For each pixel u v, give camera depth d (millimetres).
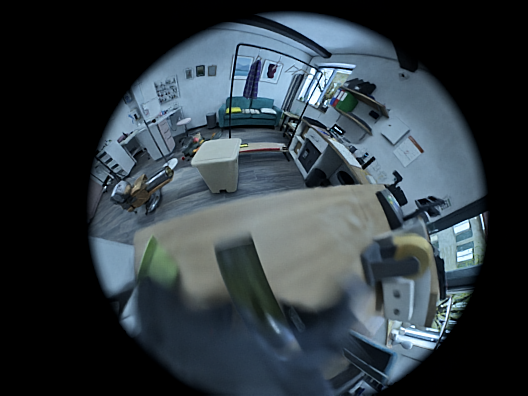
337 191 258
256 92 482
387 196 364
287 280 135
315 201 214
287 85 1198
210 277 99
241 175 1215
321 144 999
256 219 160
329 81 766
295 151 1681
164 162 790
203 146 600
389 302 115
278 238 159
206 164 576
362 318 124
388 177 794
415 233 109
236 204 158
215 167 665
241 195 1111
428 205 143
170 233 93
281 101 1664
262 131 1862
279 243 156
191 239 108
